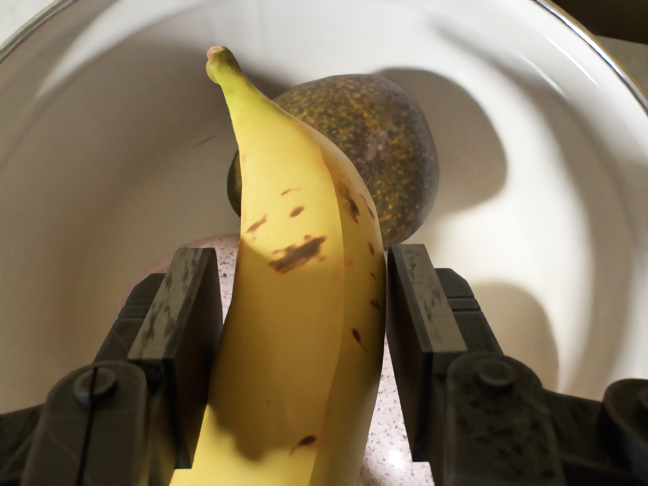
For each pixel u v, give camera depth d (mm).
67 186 207
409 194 188
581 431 69
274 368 95
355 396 96
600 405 69
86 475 57
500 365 71
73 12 175
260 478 89
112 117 208
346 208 106
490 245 254
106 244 244
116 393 68
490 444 61
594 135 176
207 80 227
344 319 97
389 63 223
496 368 70
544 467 58
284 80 242
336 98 188
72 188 210
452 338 80
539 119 195
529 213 231
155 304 88
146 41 190
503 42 184
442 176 262
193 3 187
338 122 184
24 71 173
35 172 187
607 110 175
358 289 101
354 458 96
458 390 69
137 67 198
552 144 196
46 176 193
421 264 100
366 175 183
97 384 68
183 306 88
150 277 104
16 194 181
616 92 172
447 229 260
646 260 165
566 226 207
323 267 100
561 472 58
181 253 104
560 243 214
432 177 196
